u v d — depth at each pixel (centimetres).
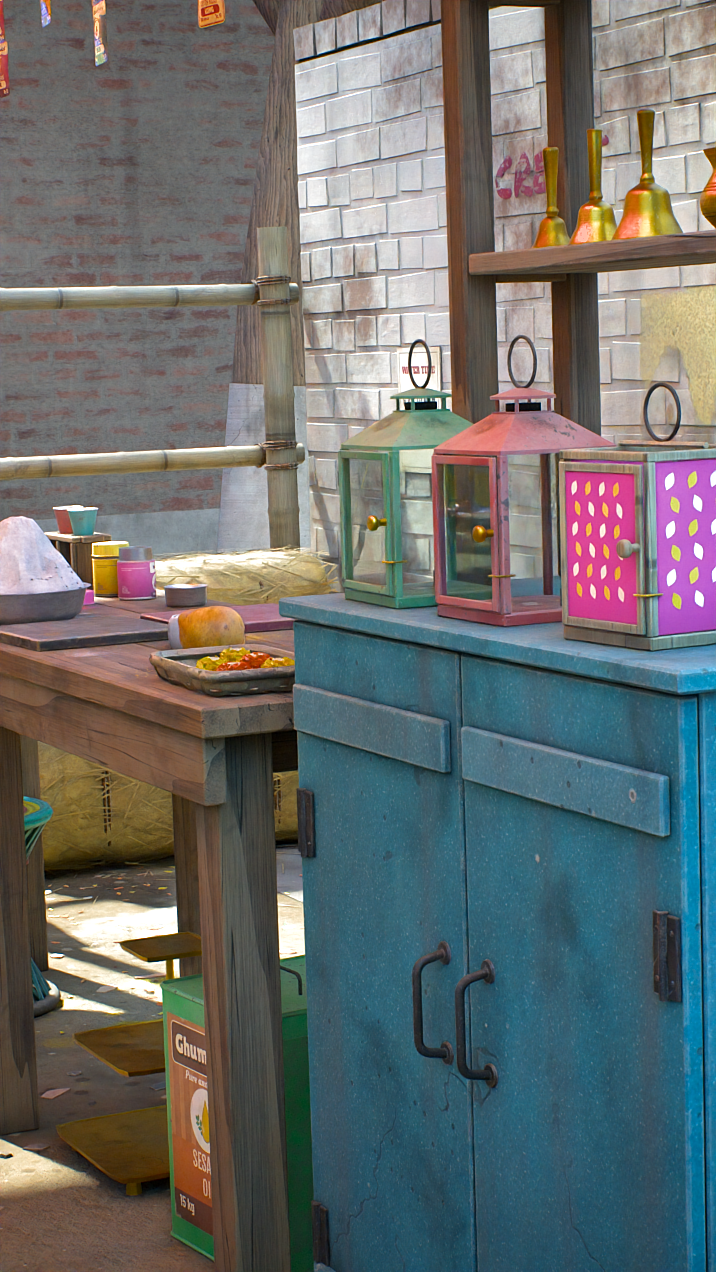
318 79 601.8
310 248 614.1
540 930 219.2
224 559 556.7
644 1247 207.5
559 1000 217.2
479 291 264.1
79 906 514.0
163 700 276.2
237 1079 278.3
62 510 410.3
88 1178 342.7
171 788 279.1
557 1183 220.1
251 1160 280.0
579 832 211.8
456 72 261.2
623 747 204.3
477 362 264.8
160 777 281.9
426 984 240.3
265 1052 279.6
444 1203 240.6
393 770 243.1
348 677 250.7
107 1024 422.0
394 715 239.7
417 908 240.8
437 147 550.4
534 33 508.8
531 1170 224.2
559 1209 220.1
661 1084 203.1
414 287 565.5
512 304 526.3
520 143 517.6
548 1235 222.3
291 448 612.9
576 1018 214.7
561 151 268.1
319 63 601.2
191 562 557.9
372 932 250.4
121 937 485.3
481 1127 232.3
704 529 208.5
